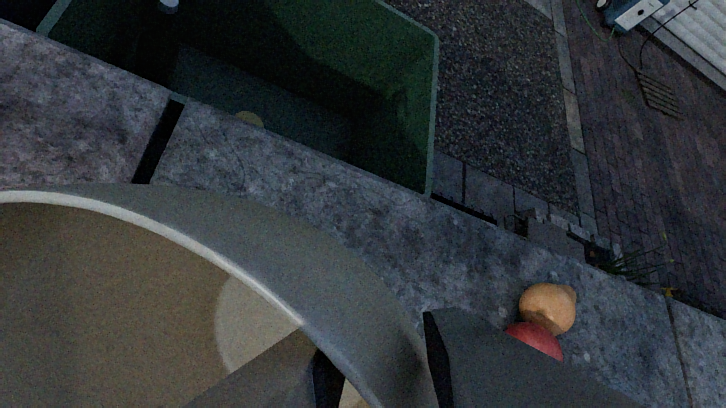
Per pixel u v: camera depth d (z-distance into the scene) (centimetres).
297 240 10.4
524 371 6.0
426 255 54.9
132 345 19.9
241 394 6.3
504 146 235.0
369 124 104.7
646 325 72.8
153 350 20.5
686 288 273.5
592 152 279.8
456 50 247.4
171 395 20.9
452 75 236.2
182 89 94.2
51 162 37.9
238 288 21.6
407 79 94.5
